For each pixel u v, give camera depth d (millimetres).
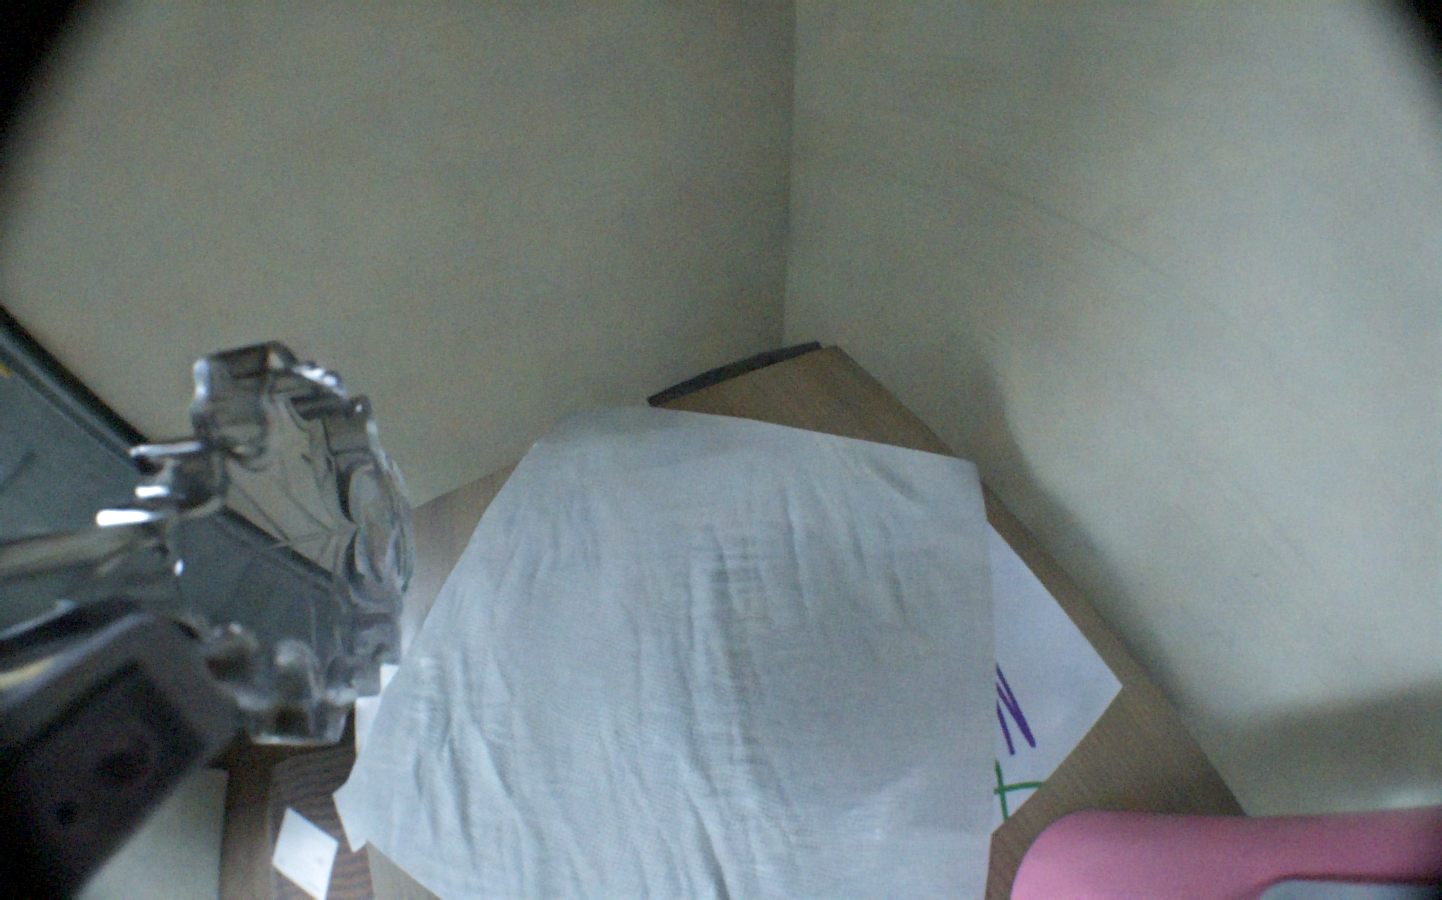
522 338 432
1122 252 167
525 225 341
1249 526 140
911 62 219
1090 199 169
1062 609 158
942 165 253
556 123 281
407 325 342
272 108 139
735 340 601
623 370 544
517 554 190
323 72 146
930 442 231
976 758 123
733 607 170
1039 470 294
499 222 324
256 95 124
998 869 96
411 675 144
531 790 121
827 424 242
